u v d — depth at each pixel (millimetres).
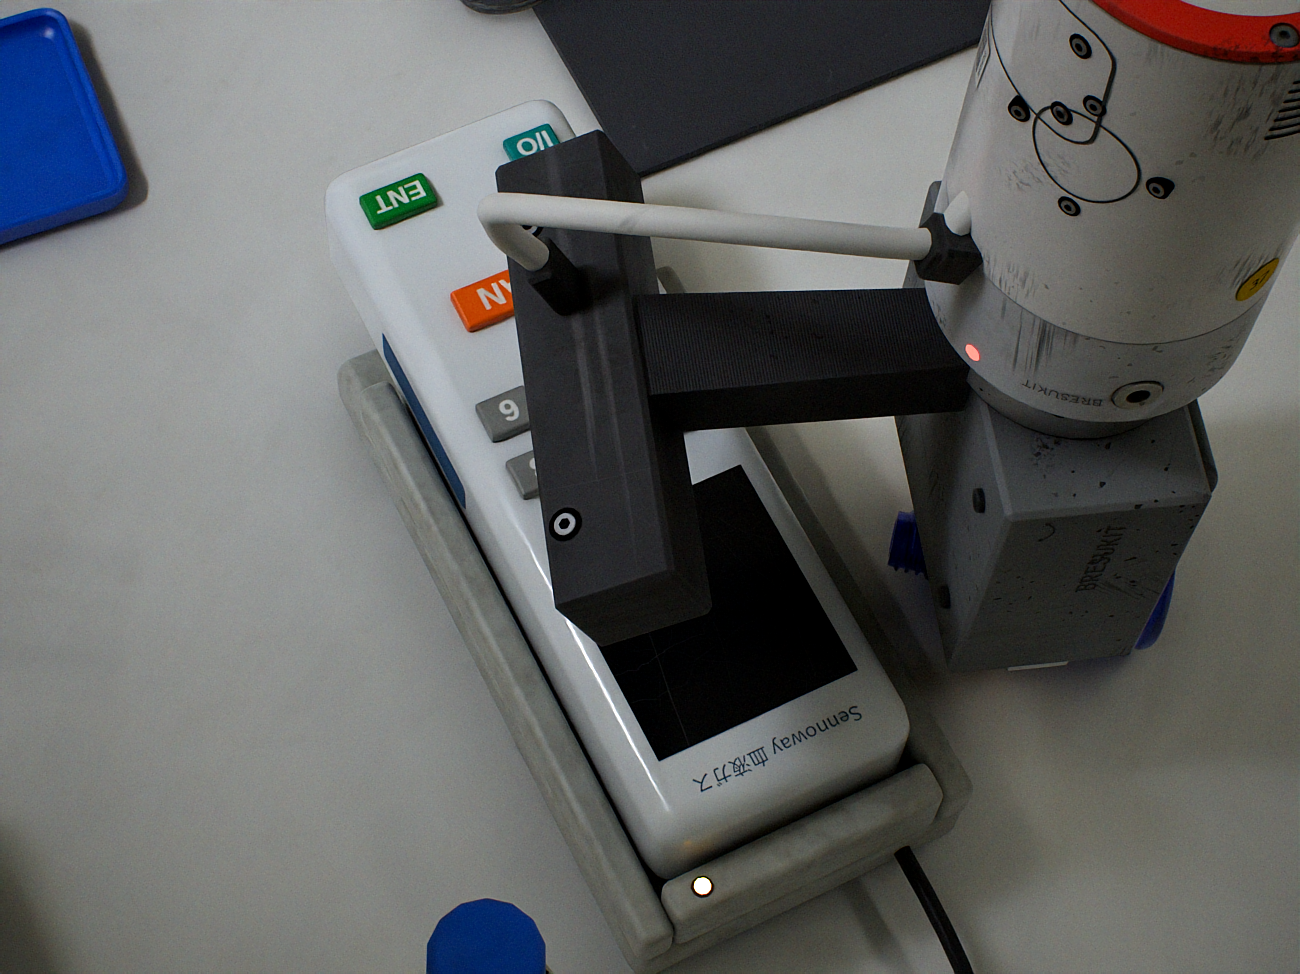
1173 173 536
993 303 600
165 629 765
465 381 732
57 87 843
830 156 848
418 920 730
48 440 790
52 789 742
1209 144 526
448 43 861
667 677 695
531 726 717
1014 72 546
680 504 627
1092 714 766
